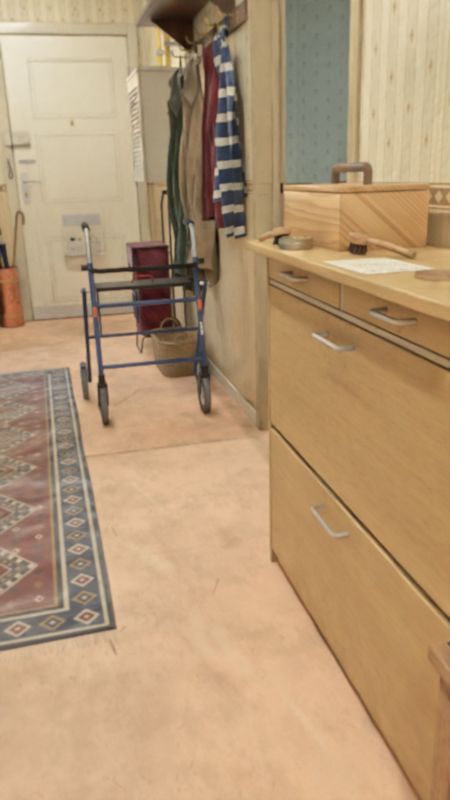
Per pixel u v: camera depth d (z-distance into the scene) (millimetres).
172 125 3689
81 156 5203
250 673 1560
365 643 1361
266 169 2676
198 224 3389
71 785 1288
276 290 1682
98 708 1472
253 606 1800
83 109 5108
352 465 1330
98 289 3043
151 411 3304
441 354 973
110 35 5002
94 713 1459
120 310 5627
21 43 4883
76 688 1531
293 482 1711
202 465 2676
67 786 1286
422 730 1155
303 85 5432
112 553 2074
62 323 5357
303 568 1705
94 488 2509
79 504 2379
